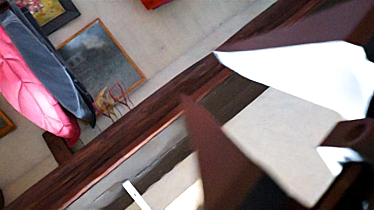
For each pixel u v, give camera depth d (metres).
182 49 2.831
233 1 2.972
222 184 0.103
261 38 0.145
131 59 2.661
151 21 2.752
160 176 1.947
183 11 2.834
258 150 1.840
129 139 2.041
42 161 2.489
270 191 0.103
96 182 1.859
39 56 1.864
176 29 2.815
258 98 2.128
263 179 0.099
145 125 2.076
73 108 1.967
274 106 2.029
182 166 1.958
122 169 1.883
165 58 2.787
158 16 2.769
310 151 1.716
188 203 1.862
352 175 0.099
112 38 2.628
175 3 2.813
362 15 0.107
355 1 0.115
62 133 1.962
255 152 1.838
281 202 0.109
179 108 2.050
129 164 1.894
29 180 2.385
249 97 2.121
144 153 1.920
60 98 1.946
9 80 1.778
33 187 1.911
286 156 1.747
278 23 2.354
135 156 1.904
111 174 1.865
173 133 1.970
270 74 0.154
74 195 1.810
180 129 1.983
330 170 1.602
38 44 1.855
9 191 2.379
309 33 0.122
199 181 0.112
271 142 1.847
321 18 0.123
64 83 1.914
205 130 0.130
